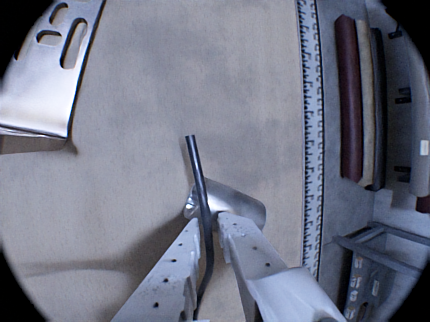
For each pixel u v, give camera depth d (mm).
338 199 1491
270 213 167
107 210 120
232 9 138
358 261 1376
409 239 1352
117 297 126
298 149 173
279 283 53
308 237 186
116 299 126
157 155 128
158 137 128
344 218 1547
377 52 1380
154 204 130
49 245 108
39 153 103
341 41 1278
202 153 140
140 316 55
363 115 1389
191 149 92
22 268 101
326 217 1457
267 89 155
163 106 127
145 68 120
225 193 121
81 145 111
